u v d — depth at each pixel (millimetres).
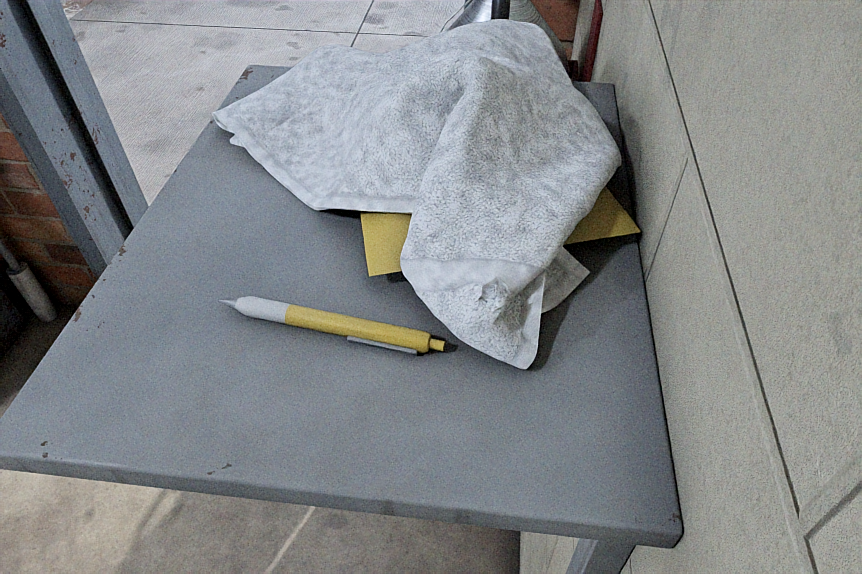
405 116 398
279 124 502
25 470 322
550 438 315
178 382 341
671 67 374
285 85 529
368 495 296
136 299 385
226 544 1193
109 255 1483
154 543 1195
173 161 2082
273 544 1192
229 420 324
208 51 2645
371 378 342
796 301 198
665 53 391
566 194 377
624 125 505
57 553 1184
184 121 2257
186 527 1217
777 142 221
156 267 405
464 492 296
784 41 222
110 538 1203
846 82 179
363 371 346
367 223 410
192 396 335
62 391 338
